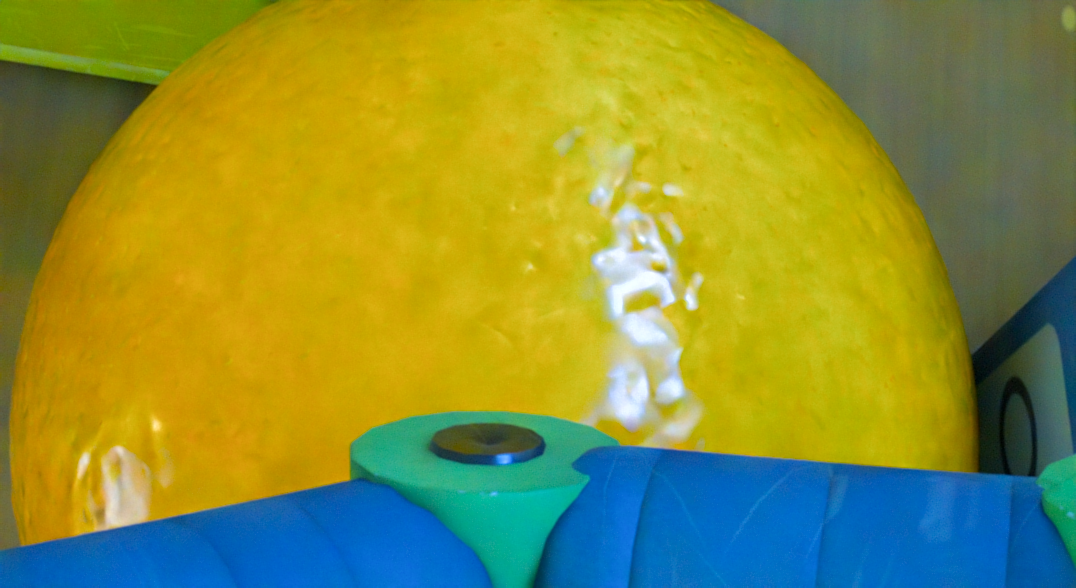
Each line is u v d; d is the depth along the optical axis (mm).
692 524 94
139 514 128
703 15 153
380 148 132
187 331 129
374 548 90
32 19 193
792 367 134
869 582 92
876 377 139
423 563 92
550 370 126
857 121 160
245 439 125
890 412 140
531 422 106
